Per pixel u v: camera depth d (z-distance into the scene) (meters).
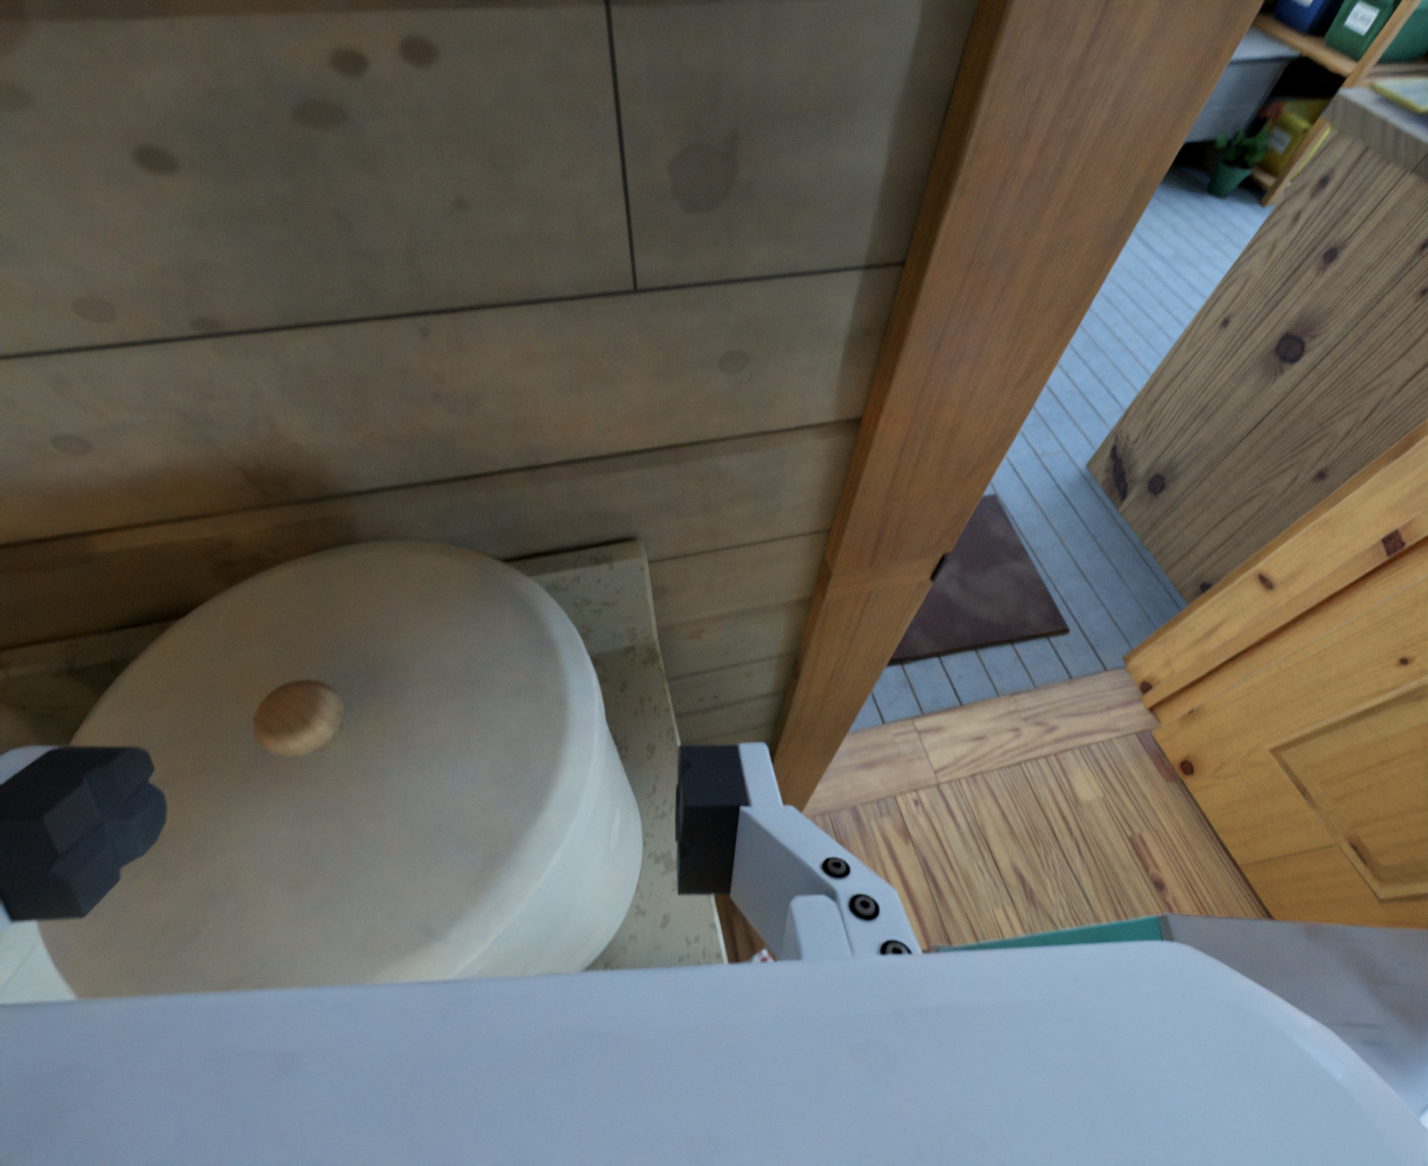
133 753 0.093
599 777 0.204
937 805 1.288
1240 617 1.176
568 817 0.184
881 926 0.073
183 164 0.175
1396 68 2.382
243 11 0.155
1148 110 0.212
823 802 1.280
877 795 1.293
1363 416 1.147
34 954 0.198
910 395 0.298
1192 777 1.300
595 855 0.230
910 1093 0.050
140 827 0.095
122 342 0.210
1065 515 1.725
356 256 0.206
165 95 0.163
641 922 0.345
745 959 1.126
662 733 0.403
